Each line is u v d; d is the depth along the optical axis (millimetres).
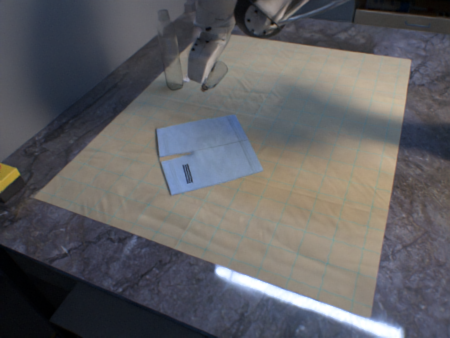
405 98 1043
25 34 921
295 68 1201
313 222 756
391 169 851
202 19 776
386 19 1725
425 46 1260
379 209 771
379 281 657
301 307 631
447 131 937
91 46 1139
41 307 1153
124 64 1287
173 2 1498
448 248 697
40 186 876
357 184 824
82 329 1171
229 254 713
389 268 674
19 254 758
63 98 1087
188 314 633
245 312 630
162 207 807
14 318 1450
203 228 761
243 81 1162
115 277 692
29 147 985
